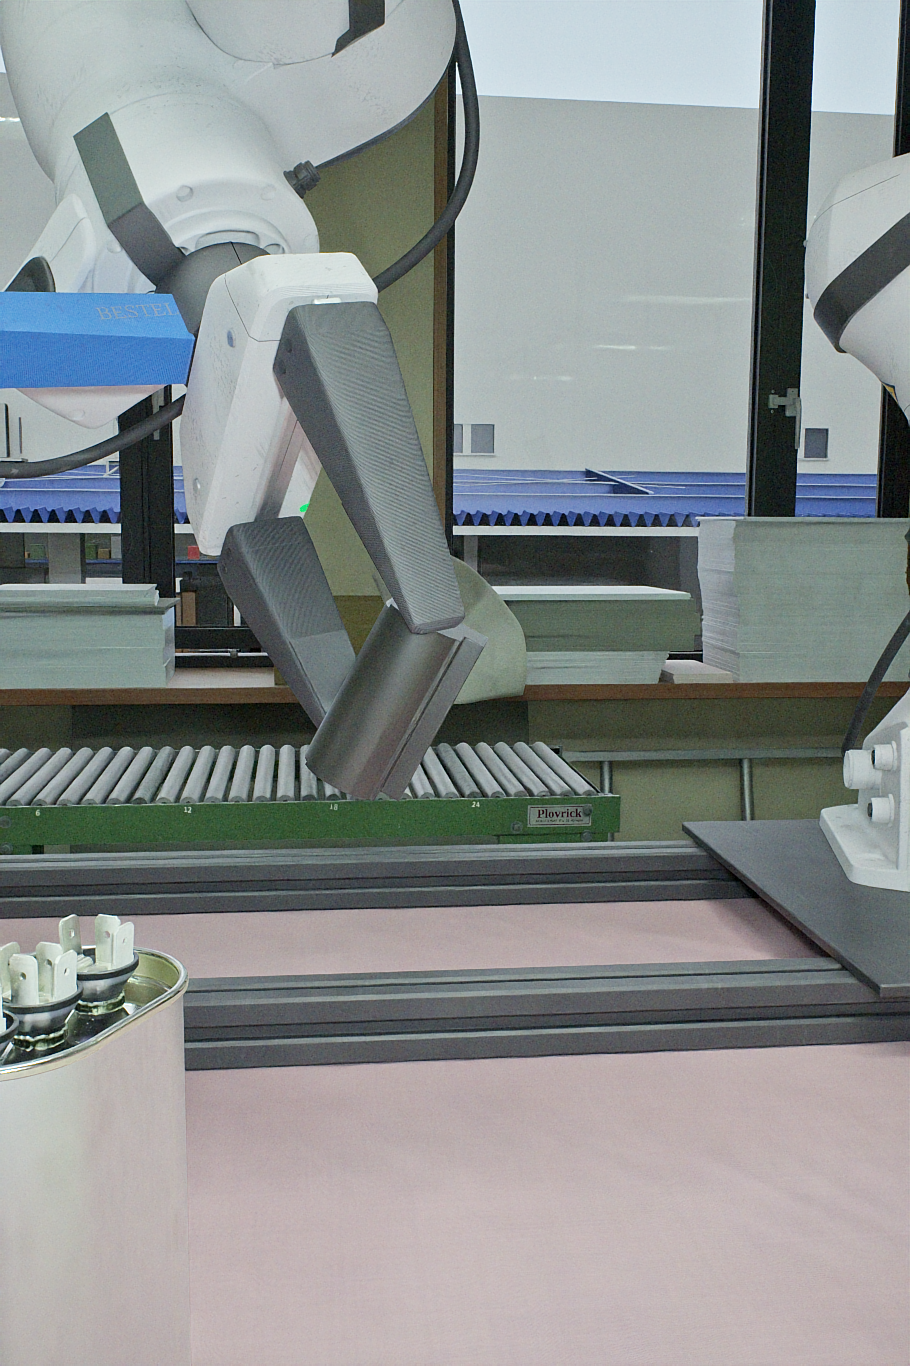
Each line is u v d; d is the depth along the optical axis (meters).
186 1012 0.533
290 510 0.491
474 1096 0.517
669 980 0.562
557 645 2.827
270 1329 0.368
